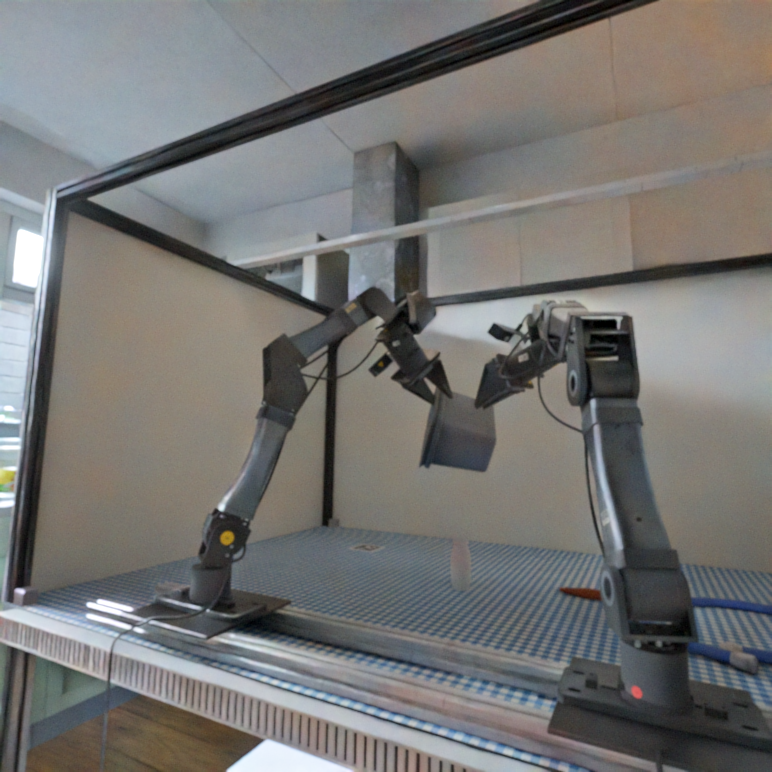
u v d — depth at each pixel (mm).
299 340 905
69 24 1760
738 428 1322
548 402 1555
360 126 2298
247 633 802
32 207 2466
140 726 1993
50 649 807
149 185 2862
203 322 1391
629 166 2185
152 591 1016
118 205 2805
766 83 1986
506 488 1583
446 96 2091
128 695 2185
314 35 1789
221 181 2805
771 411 1294
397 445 1778
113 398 1146
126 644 758
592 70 1933
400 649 717
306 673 636
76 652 774
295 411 888
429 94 2081
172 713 2092
